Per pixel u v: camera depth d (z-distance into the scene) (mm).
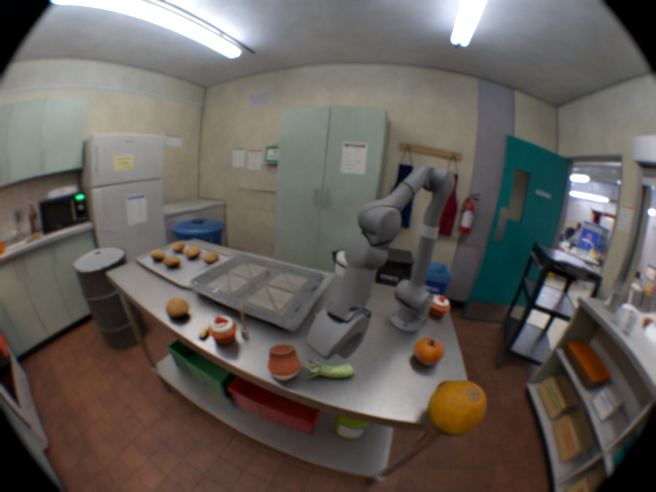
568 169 1287
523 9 381
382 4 866
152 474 384
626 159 436
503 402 976
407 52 1472
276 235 2250
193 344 462
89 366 777
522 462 459
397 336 583
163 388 945
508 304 1859
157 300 580
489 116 1618
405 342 558
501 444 660
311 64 1991
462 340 1719
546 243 1563
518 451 552
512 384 1112
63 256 894
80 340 921
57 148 729
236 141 2572
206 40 1129
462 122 1744
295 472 663
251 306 574
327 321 421
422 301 560
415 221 2197
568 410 532
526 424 721
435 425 270
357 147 1756
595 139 765
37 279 617
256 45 1520
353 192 1882
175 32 988
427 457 725
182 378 874
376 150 1717
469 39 977
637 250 406
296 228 2154
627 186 479
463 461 640
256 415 788
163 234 1882
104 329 974
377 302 757
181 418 799
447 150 1885
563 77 737
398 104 1896
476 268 2105
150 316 527
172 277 728
